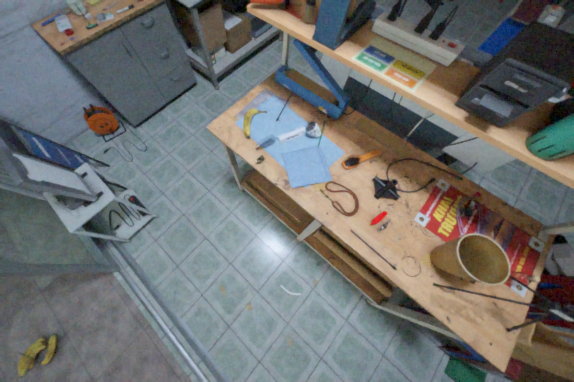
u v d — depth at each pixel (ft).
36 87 5.169
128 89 5.596
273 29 7.615
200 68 6.945
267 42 8.242
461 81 1.816
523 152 1.530
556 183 5.727
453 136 3.115
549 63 1.298
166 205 5.644
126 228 5.147
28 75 4.936
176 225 5.426
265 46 8.149
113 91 5.350
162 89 6.349
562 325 2.950
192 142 6.434
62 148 4.739
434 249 2.455
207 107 6.977
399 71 1.873
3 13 4.140
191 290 4.824
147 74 5.723
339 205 2.653
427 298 2.258
